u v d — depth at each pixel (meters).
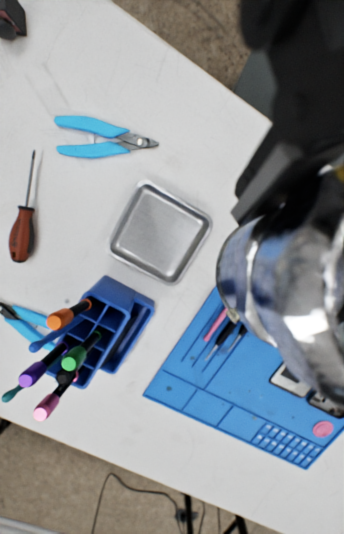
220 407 0.365
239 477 0.406
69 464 1.186
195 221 0.294
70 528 1.298
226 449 0.389
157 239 0.298
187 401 0.360
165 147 0.274
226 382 0.354
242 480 0.408
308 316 0.053
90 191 0.283
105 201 0.286
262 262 0.064
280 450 0.391
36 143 0.268
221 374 0.350
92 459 1.183
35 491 1.223
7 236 0.293
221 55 0.778
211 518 1.316
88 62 0.251
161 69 0.255
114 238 0.286
